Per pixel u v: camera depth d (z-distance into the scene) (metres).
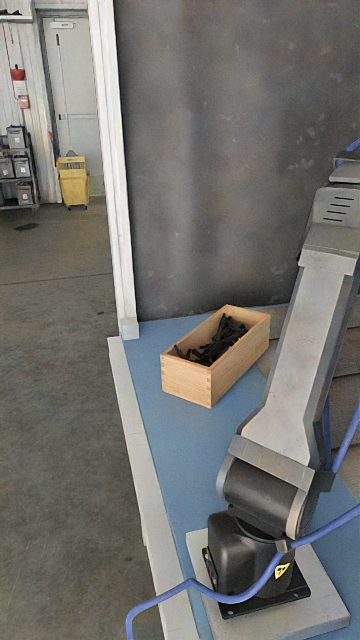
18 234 4.606
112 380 2.169
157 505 0.586
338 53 0.916
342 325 0.400
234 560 0.420
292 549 0.400
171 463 0.649
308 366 0.397
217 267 1.064
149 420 0.737
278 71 0.895
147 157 0.913
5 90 5.331
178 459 0.656
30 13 4.806
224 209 1.006
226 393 0.799
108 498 1.527
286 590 0.456
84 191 5.408
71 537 1.393
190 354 0.852
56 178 5.859
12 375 2.230
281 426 0.404
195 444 0.683
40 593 1.236
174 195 0.958
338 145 1.004
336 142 0.999
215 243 1.036
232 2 0.833
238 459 0.421
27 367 2.293
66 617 1.177
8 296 3.139
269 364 0.879
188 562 0.509
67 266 3.677
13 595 1.232
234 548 0.418
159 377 0.850
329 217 0.419
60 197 5.972
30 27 5.125
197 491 0.601
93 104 5.795
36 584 1.259
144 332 1.014
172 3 0.804
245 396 0.789
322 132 0.978
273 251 1.066
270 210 1.020
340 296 0.390
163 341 0.975
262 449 0.409
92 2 0.740
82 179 5.331
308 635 0.431
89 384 2.143
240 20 0.847
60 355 2.394
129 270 0.957
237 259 1.064
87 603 1.208
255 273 1.086
